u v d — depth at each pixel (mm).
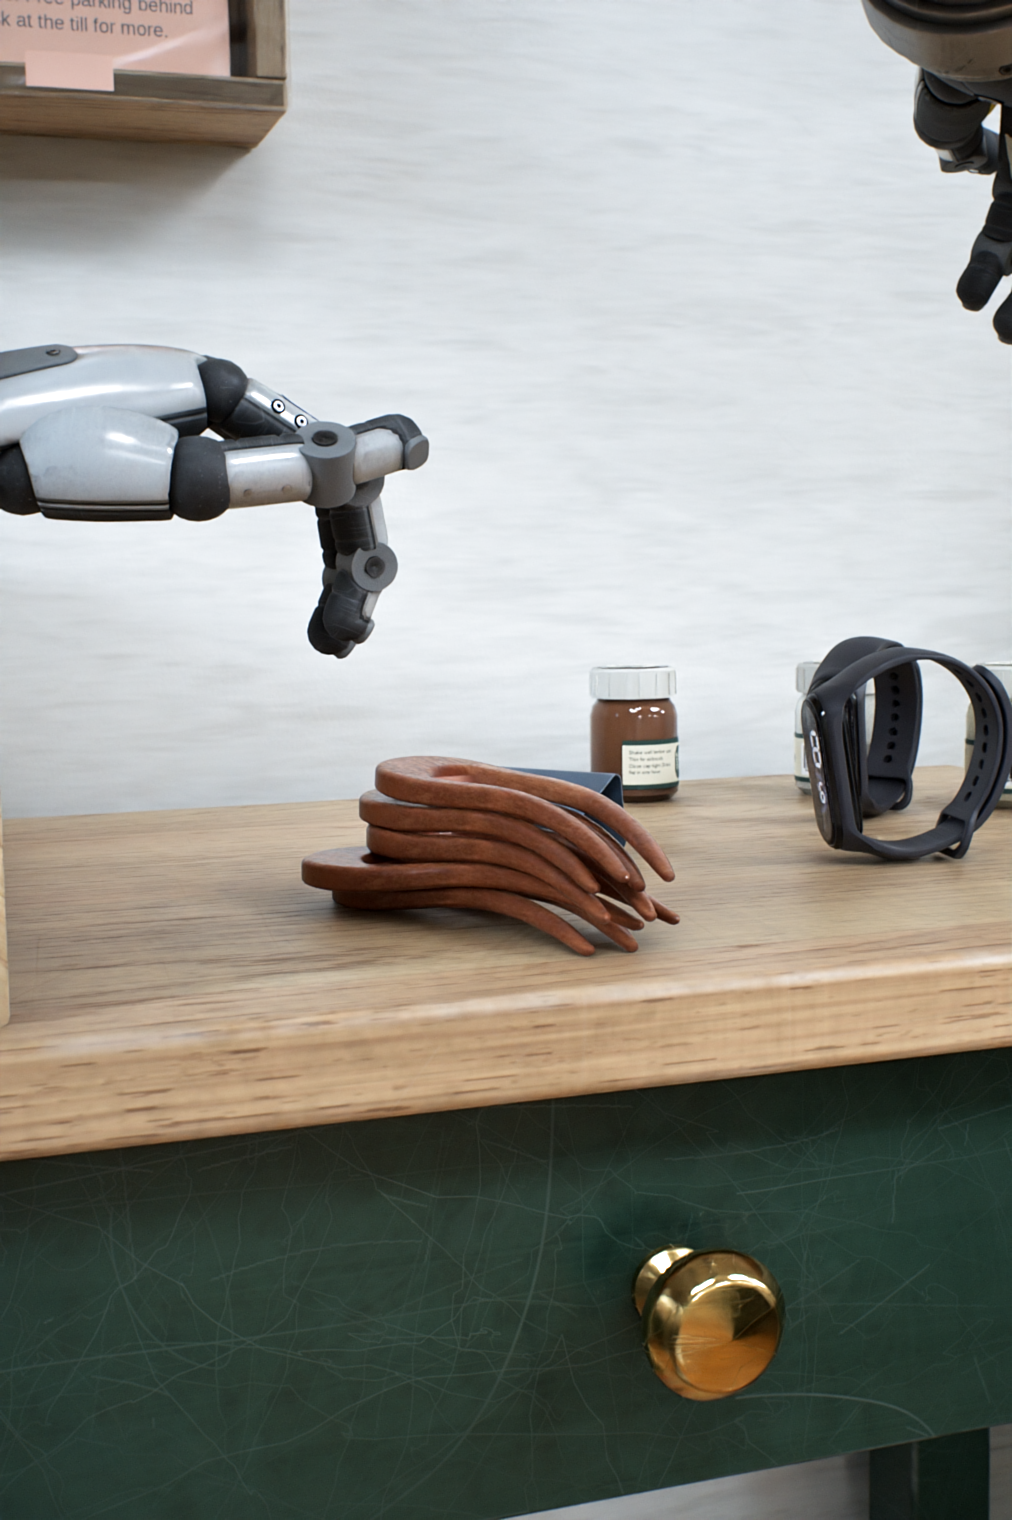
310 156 733
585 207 771
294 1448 403
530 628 778
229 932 463
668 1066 398
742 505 805
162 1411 392
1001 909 474
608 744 708
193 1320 393
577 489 780
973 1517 807
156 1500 394
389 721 762
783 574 814
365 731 759
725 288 794
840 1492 861
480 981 401
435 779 481
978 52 430
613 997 393
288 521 742
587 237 772
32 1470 385
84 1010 381
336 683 753
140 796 732
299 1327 401
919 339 826
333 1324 403
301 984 402
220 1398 396
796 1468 852
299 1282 400
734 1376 400
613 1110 420
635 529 790
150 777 732
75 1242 384
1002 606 850
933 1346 453
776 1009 406
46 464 394
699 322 791
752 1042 404
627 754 704
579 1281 421
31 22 649
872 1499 831
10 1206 379
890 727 678
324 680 752
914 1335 451
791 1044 407
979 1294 456
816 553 818
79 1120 359
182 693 734
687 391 792
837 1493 860
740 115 790
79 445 394
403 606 760
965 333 833
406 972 412
